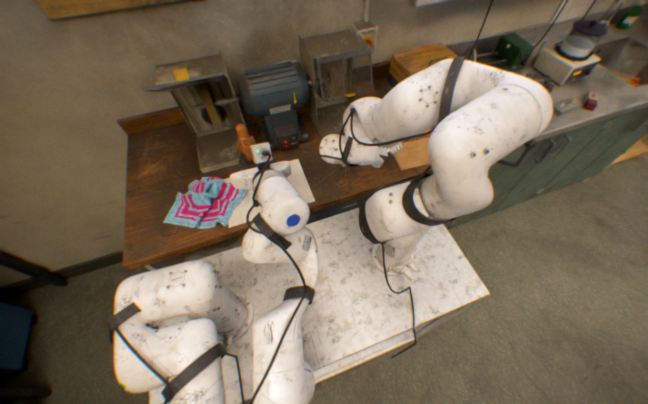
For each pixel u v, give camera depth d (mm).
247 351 726
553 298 1688
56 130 1068
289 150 1120
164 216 949
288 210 486
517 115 337
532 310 1650
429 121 421
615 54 1691
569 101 1258
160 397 671
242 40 1056
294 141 1067
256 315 774
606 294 1703
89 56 927
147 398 1408
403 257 758
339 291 811
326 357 719
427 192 472
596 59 1305
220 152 1106
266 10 1007
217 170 1061
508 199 1788
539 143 1301
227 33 1020
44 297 1678
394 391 1429
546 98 347
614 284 1737
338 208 1135
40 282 1679
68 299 1673
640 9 1693
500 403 1403
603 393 1428
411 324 763
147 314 500
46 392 1390
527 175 1573
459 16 1307
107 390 1426
